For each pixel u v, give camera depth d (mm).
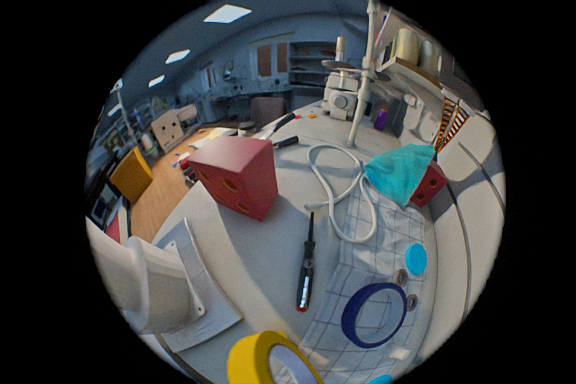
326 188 214
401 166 190
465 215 71
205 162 111
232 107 2849
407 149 172
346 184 235
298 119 481
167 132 423
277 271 138
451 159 123
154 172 370
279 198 211
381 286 97
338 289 121
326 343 71
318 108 663
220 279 122
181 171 356
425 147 132
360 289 114
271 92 1752
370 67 152
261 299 113
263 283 127
